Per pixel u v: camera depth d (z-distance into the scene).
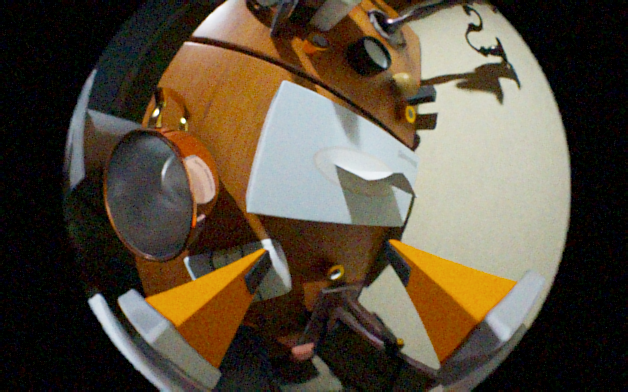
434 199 0.231
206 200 0.080
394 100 0.236
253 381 0.077
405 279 0.056
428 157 0.257
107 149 0.110
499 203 0.119
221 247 0.158
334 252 0.235
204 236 0.147
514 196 0.094
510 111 0.089
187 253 0.138
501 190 0.118
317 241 0.216
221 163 0.145
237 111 0.141
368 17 0.176
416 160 0.208
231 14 0.093
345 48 0.176
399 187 0.162
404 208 0.213
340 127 0.140
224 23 0.096
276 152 0.119
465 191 0.179
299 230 0.200
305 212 0.140
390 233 0.296
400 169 0.191
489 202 0.136
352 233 0.244
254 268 0.071
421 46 0.272
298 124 0.122
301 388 0.269
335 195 0.151
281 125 0.116
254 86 0.142
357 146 0.152
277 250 0.167
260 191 0.119
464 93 0.180
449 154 0.216
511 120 0.092
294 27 0.137
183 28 0.364
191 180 0.062
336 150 0.142
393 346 0.120
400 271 0.063
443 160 0.226
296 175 0.130
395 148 0.179
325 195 0.146
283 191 0.128
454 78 0.196
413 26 0.288
